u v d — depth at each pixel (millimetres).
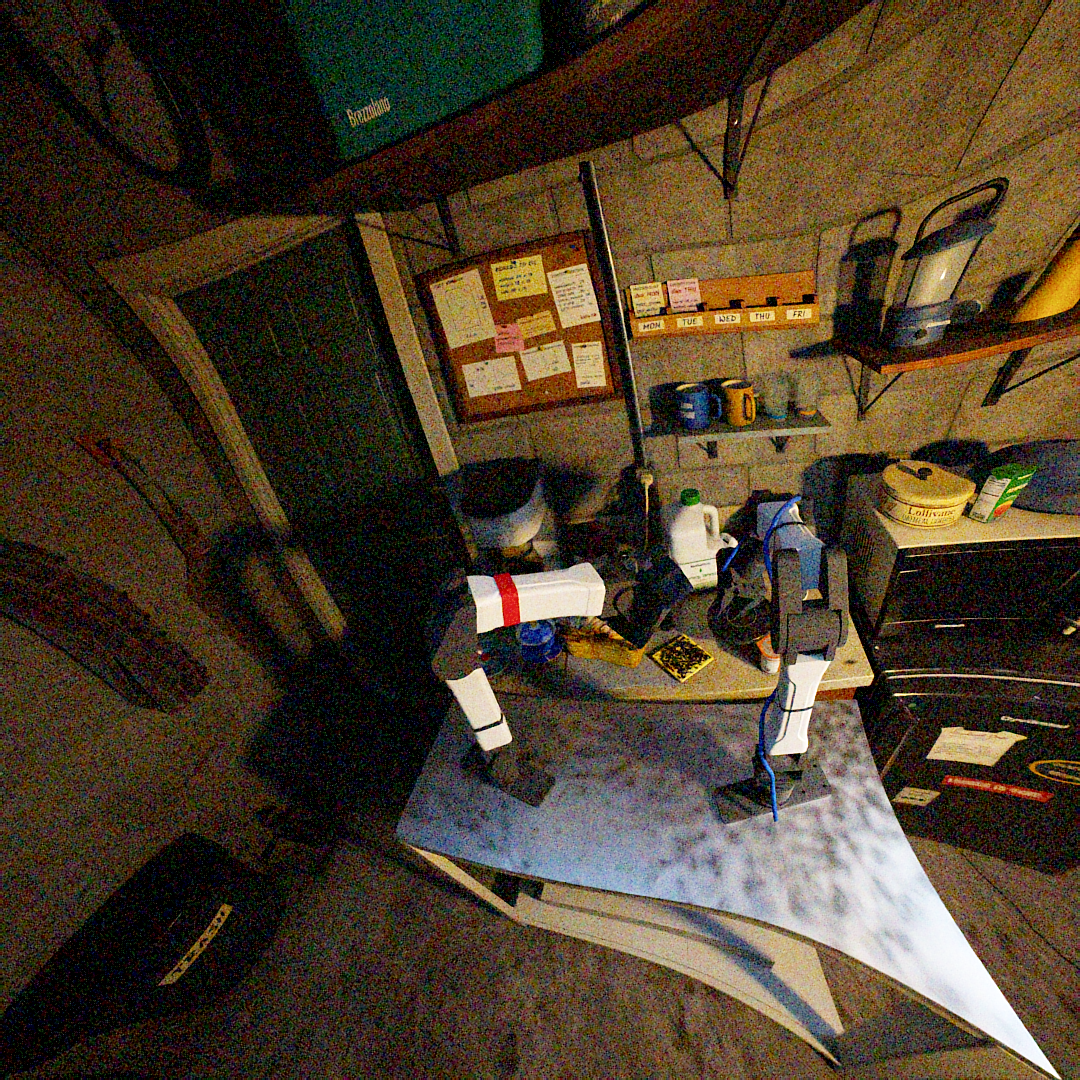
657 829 673
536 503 1174
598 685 1015
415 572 1806
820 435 1132
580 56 520
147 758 1298
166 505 1416
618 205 899
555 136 689
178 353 1292
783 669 513
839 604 464
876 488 1001
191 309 1270
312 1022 1220
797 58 732
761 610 980
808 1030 928
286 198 971
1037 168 781
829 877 549
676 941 1052
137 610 1181
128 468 1307
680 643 1041
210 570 1480
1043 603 808
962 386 976
